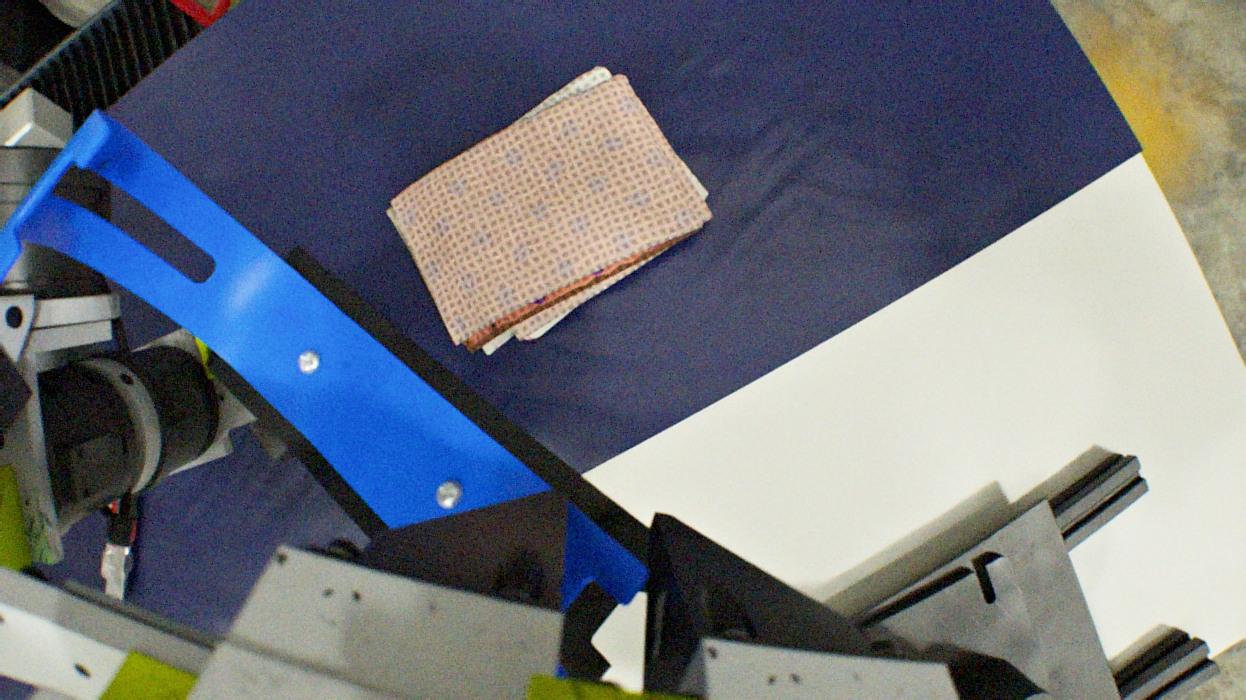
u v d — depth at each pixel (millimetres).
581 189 445
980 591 389
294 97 499
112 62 778
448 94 485
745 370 456
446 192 453
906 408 444
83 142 101
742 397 456
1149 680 385
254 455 488
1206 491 415
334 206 490
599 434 463
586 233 443
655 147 441
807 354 453
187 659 81
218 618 487
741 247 459
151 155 155
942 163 448
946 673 98
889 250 449
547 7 481
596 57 475
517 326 453
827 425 449
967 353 442
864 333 450
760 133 461
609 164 443
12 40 983
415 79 489
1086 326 432
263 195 497
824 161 456
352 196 489
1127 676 404
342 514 479
